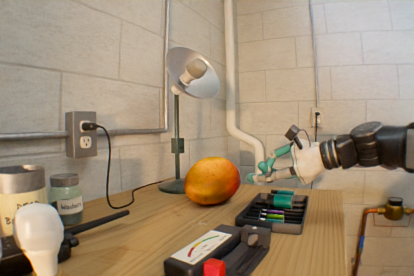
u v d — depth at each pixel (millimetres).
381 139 359
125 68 760
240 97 1628
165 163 948
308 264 313
